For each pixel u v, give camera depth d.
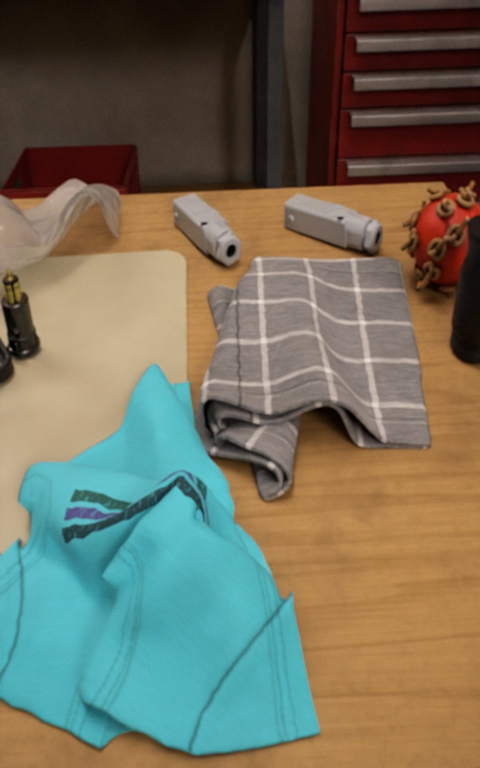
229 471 0.389
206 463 0.365
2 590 0.330
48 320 0.505
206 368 0.461
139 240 0.600
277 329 0.458
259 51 2.025
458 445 0.401
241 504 0.370
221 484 0.352
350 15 1.595
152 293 0.530
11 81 2.094
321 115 1.898
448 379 0.446
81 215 0.640
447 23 1.613
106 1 1.987
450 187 1.831
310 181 2.166
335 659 0.302
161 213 0.639
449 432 0.409
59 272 0.558
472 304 0.433
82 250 0.589
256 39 2.008
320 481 0.382
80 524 0.322
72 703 0.287
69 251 0.588
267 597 0.295
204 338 0.487
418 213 0.510
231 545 0.295
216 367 0.431
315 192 0.667
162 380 0.414
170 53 2.070
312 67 2.046
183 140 2.213
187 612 0.286
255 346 0.448
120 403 0.433
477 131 1.753
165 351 0.473
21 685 0.290
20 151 2.210
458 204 0.487
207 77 2.112
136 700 0.279
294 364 0.423
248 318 0.469
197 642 0.285
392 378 0.441
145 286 0.538
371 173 1.766
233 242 0.549
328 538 0.352
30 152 2.078
